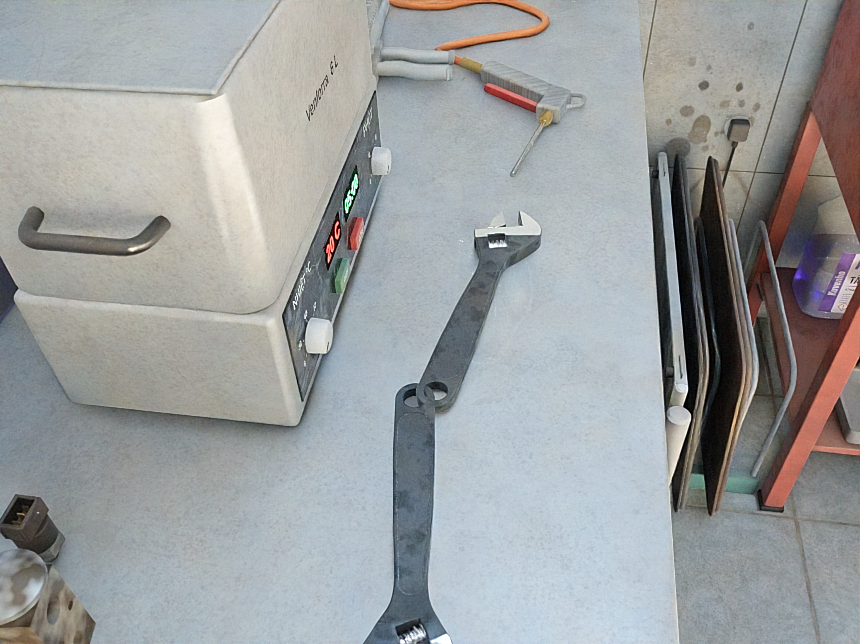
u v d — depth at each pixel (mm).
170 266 484
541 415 601
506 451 579
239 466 578
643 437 584
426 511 533
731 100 1504
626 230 755
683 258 1389
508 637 482
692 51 1450
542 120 876
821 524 1481
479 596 501
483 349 652
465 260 733
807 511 1502
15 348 672
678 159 1517
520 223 753
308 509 550
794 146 1501
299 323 557
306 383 588
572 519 537
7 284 698
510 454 577
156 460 584
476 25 1081
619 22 1072
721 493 1369
